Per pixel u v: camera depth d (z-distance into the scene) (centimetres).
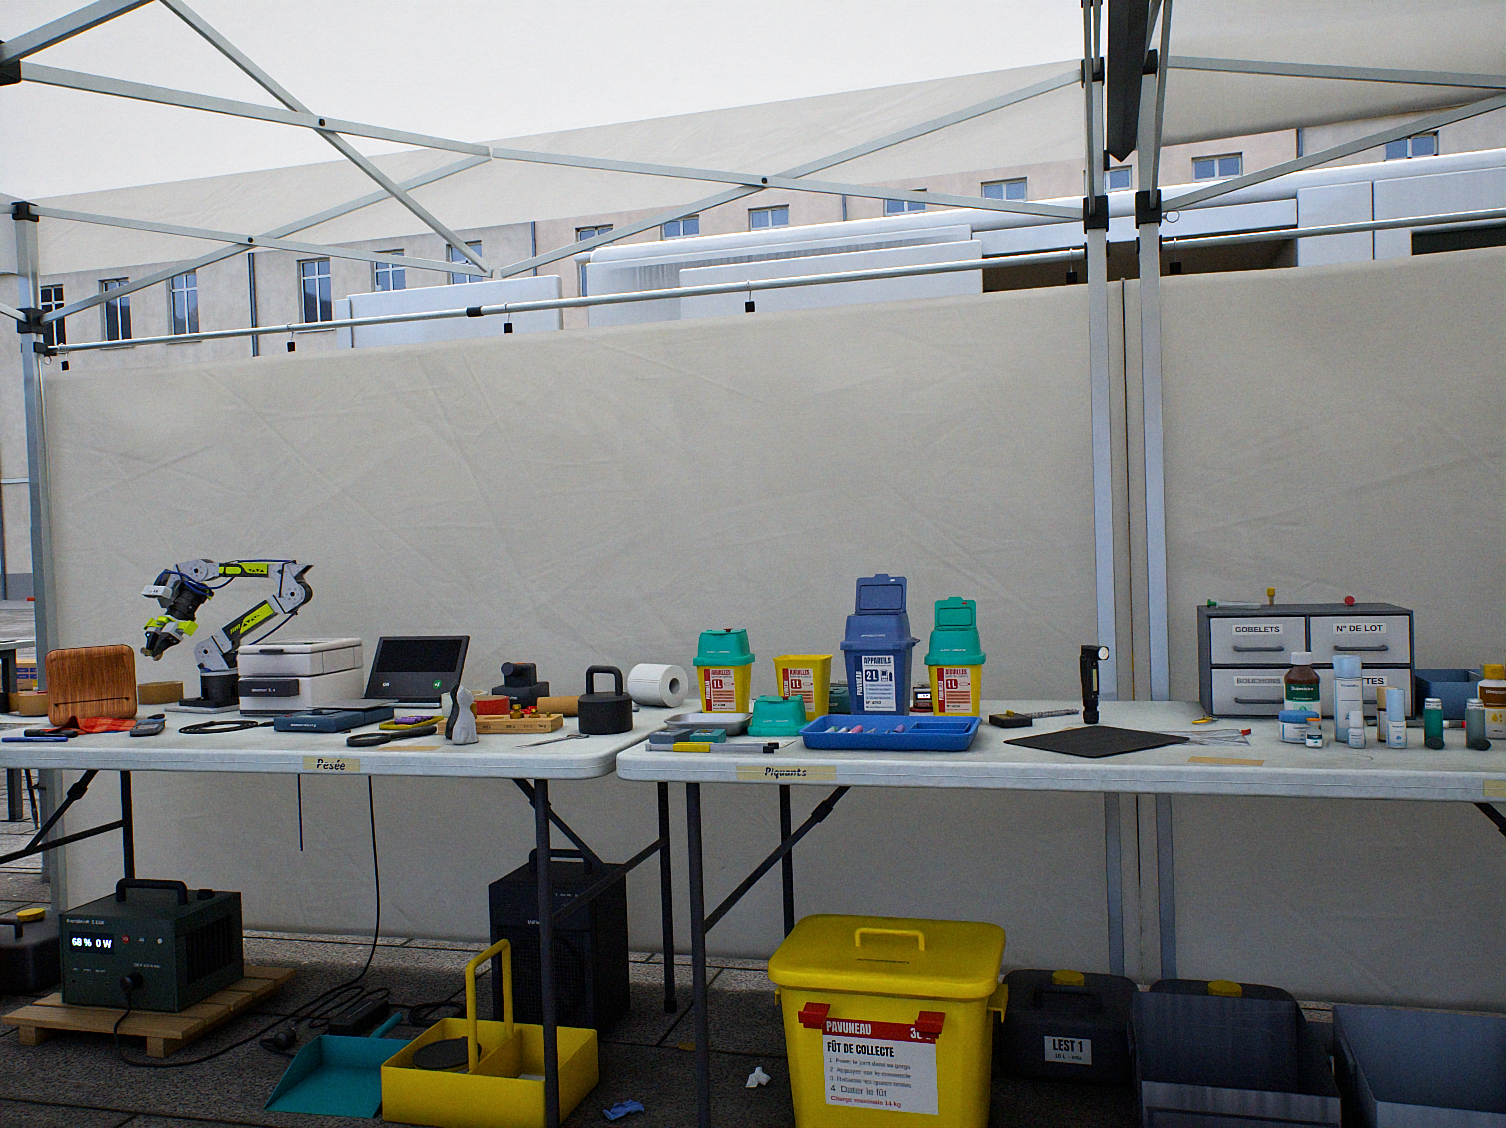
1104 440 271.3
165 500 351.9
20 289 351.7
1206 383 270.6
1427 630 260.4
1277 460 267.4
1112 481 278.0
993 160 281.2
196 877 349.7
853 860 297.6
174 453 351.1
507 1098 233.4
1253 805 269.7
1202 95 269.6
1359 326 262.5
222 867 347.0
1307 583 266.3
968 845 290.6
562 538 315.4
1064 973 261.5
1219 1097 196.0
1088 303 277.8
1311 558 265.9
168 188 343.3
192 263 338.2
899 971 215.2
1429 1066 223.8
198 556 348.9
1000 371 284.0
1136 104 235.7
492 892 278.2
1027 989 261.6
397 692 296.8
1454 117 252.6
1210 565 270.8
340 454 332.7
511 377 317.7
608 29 278.9
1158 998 236.1
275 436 338.4
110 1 163.5
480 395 320.3
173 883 297.4
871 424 293.4
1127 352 275.5
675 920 310.2
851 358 292.7
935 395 288.4
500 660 321.2
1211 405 270.4
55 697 286.2
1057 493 282.3
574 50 285.4
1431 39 255.5
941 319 285.6
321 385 333.4
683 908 309.5
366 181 326.1
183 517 350.3
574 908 239.1
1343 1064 217.4
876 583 249.4
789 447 298.2
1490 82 249.2
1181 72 269.7
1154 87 266.1
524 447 317.4
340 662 296.1
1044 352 281.2
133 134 326.6
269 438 339.4
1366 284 262.9
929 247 381.5
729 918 306.3
